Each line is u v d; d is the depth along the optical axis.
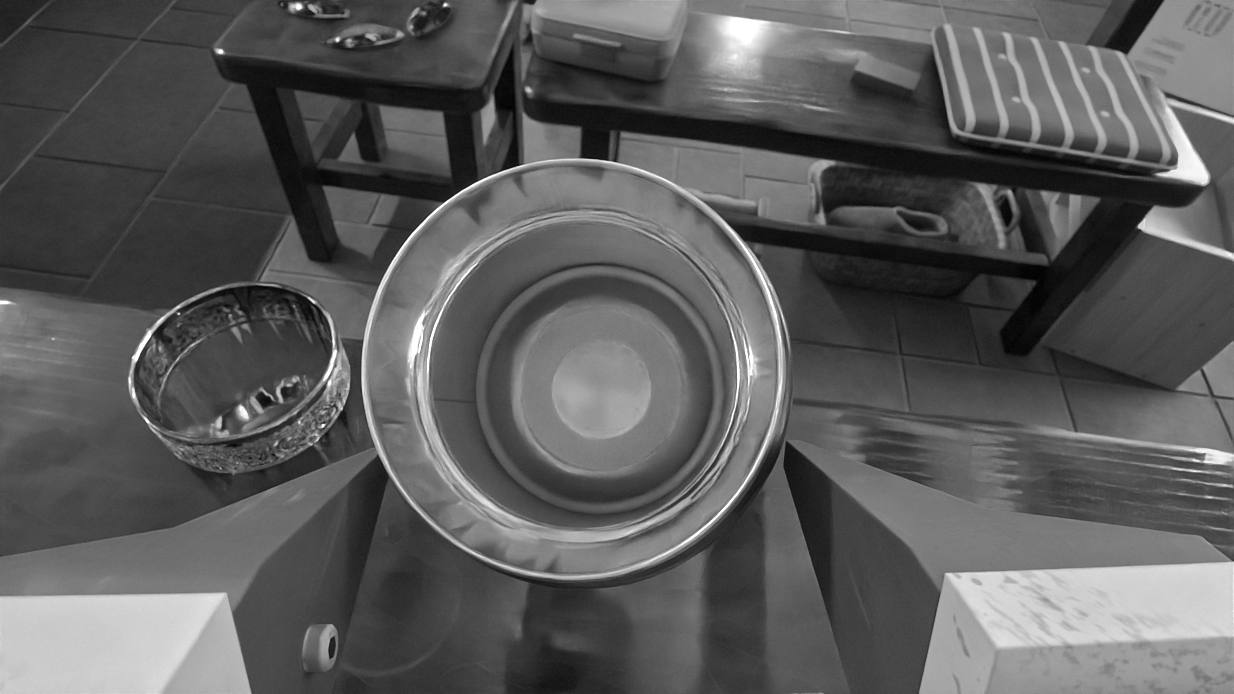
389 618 0.311
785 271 1.474
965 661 0.075
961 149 1.018
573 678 0.302
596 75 1.059
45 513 0.327
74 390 0.365
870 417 0.391
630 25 1.008
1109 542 0.088
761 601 0.327
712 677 0.306
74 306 0.396
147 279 1.344
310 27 1.082
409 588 0.319
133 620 0.072
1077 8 2.245
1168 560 0.085
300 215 1.306
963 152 1.016
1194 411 1.338
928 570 0.084
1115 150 0.989
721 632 0.318
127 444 0.350
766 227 1.285
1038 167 1.017
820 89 1.080
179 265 1.370
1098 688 0.072
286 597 0.091
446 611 0.315
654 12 1.034
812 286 1.455
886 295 1.455
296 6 1.089
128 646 0.069
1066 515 0.364
